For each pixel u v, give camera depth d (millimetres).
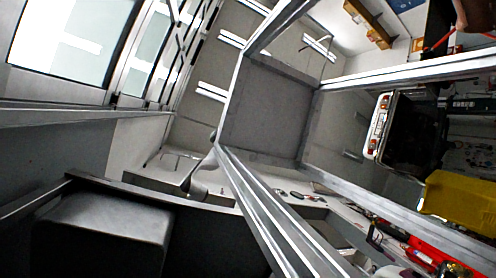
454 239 183
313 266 89
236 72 527
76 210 367
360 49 4401
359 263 4293
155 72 1080
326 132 5250
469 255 164
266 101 598
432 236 213
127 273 384
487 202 1644
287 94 622
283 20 293
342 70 5136
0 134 253
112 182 512
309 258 97
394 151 2883
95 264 352
